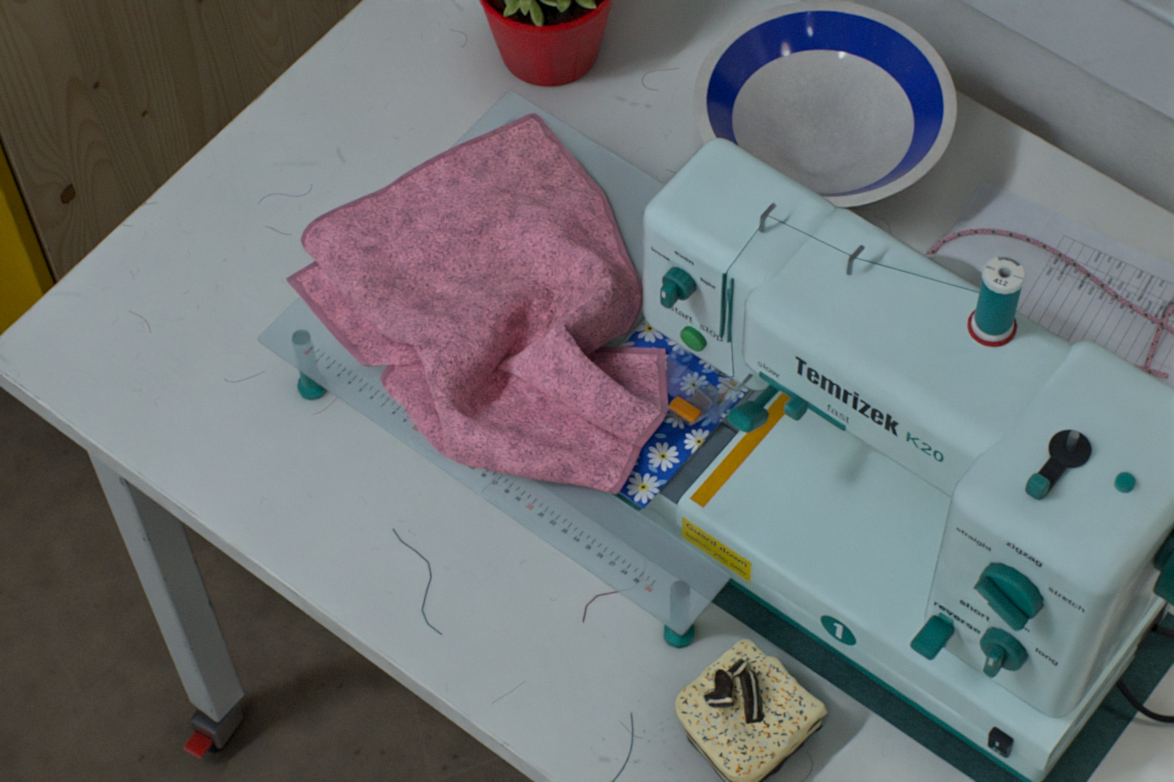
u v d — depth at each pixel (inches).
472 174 67.64
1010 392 54.91
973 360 55.38
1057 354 55.44
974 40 74.30
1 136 80.91
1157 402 54.63
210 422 67.33
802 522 61.90
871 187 68.36
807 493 62.34
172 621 83.51
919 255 57.08
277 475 66.38
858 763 61.52
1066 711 58.27
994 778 61.17
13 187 83.06
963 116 72.37
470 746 93.32
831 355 55.81
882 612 60.50
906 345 55.64
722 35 74.23
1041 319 68.48
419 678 63.06
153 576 80.59
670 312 60.47
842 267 56.82
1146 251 69.64
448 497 65.90
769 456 62.95
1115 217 70.30
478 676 63.05
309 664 95.31
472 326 63.14
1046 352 55.45
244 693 94.71
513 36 70.86
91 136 85.02
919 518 61.88
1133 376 55.03
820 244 57.19
